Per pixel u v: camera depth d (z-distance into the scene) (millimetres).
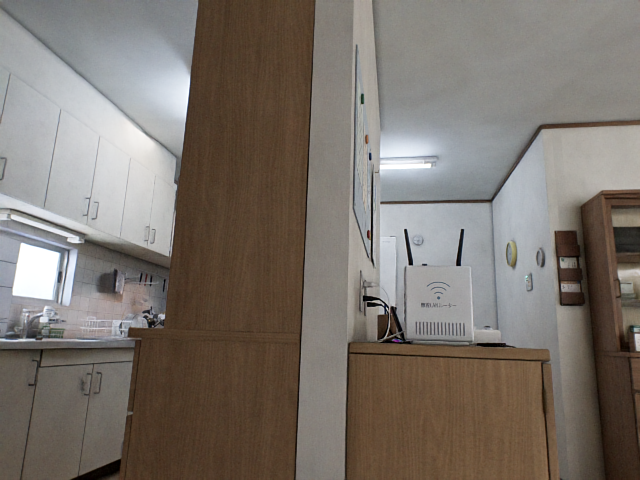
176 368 1087
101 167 3117
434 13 2284
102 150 3128
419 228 5208
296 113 1180
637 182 3178
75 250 3381
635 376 2507
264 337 1064
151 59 2753
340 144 1139
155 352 1105
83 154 2937
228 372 1063
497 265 4849
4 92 2342
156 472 1042
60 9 2354
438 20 2332
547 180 3289
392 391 1011
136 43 2607
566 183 3261
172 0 2262
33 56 2570
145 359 1106
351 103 1158
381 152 3970
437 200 5226
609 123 3287
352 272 1174
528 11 2247
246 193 1155
